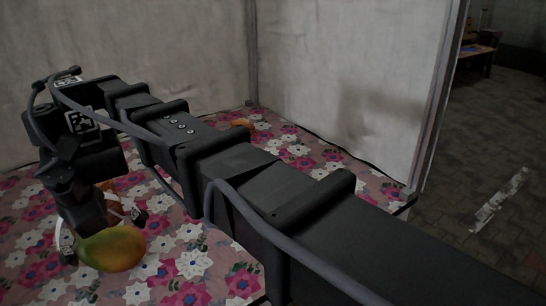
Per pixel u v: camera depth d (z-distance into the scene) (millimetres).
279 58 1206
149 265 634
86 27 945
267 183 161
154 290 580
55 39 905
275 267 132
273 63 1262
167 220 758
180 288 585
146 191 865
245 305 553
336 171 155
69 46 943
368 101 892
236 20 1251
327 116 1064
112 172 334
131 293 572
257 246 158
